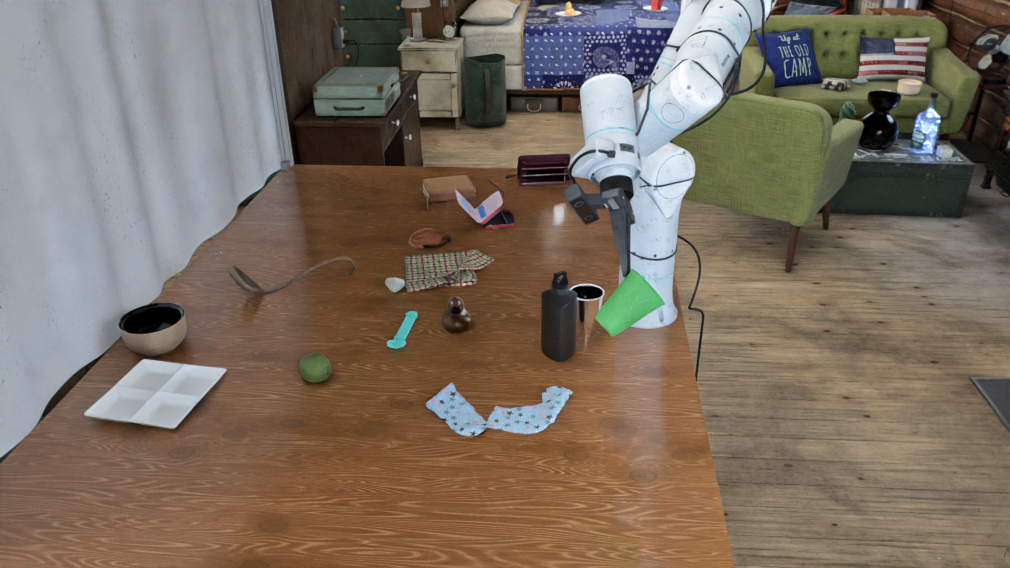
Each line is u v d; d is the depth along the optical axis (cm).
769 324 356.9
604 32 611.4
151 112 198.7
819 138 364.7
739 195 403.0
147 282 199.3
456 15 630.2
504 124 624.9
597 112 148.2
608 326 137.8
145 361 172.9
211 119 230.8
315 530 132.3
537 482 141.7
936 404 303.9
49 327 165.0
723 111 381.7
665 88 144.6
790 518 253.4
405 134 444.2
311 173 281.1
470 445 150.8
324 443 151.9
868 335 347.7
